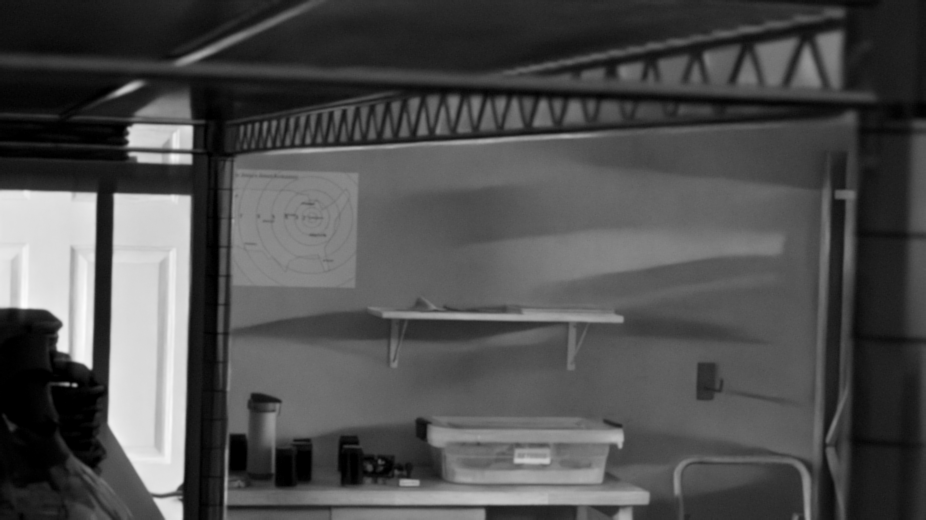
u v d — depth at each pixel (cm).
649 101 54.2
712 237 743.5
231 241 201.9
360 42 82.8
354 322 719.0
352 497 659.8
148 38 85.9
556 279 732.7
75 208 614.2
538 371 732.6
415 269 722.6
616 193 735.9
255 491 653.7
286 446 708.9
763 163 746.3
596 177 734.2
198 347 212.3
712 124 72.9
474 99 724.5
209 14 72.0
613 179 735.5
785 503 752.6
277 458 659.0
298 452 671.0
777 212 748.0
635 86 54.0
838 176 747.6
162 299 621.7
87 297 616.0
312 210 714.6
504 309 729.4
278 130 171.8
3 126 218.7
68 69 51.1
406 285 722.2
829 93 55.1
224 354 201.8
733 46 71.3
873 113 55.6
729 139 743.4
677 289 741.6
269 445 678.6
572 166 732.4
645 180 737.8
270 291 712.9
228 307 201.9
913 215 55.5
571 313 707.9
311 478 674.4
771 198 747.4
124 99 152.3
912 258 55.5
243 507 657.6
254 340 712.4
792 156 748.4
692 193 741.4
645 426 741.1
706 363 744.2
